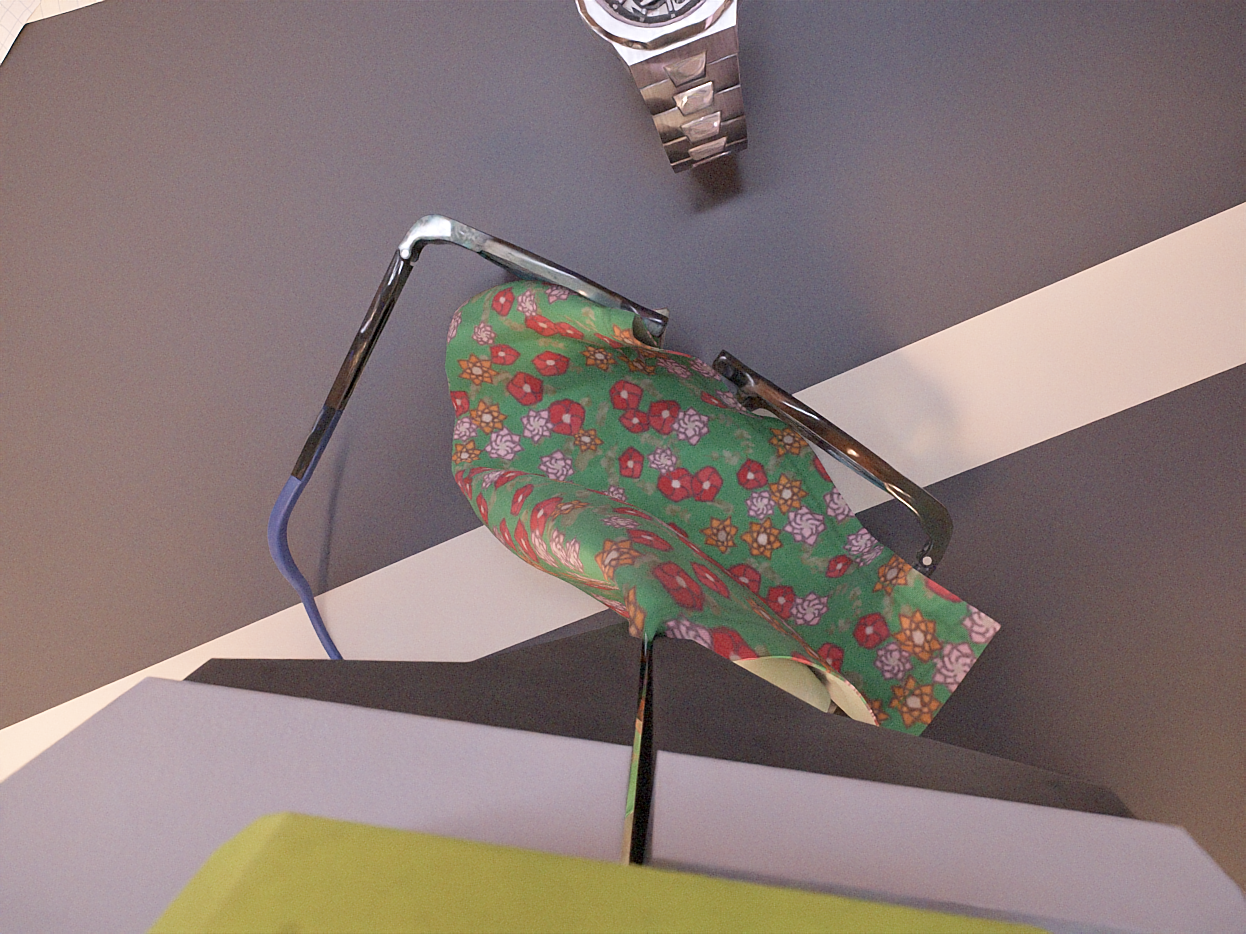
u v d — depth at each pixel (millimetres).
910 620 178
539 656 85
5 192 259
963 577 214
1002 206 204
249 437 250
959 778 62
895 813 52
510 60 224
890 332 212
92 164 252
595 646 95
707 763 56
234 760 50
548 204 226
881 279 211
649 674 101
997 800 55
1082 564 208
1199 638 204
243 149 242
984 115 203
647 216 221
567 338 209
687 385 212
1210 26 192
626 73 219
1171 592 204
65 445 263
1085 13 197
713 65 177
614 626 112
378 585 246
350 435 243
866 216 210
